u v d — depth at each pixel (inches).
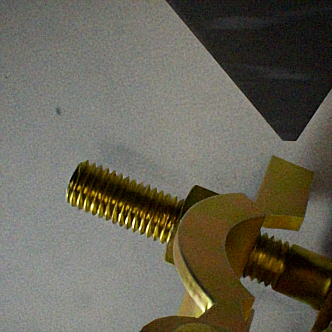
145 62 9.44
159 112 9.54
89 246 10.24
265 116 3.78
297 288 8.64
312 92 3.35
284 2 2.53
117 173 9.88
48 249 10.42
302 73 3.14
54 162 10.09
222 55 3.06
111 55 9.54
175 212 8.77
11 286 10.72
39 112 9.99
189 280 6.43
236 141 9.35
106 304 10.37
